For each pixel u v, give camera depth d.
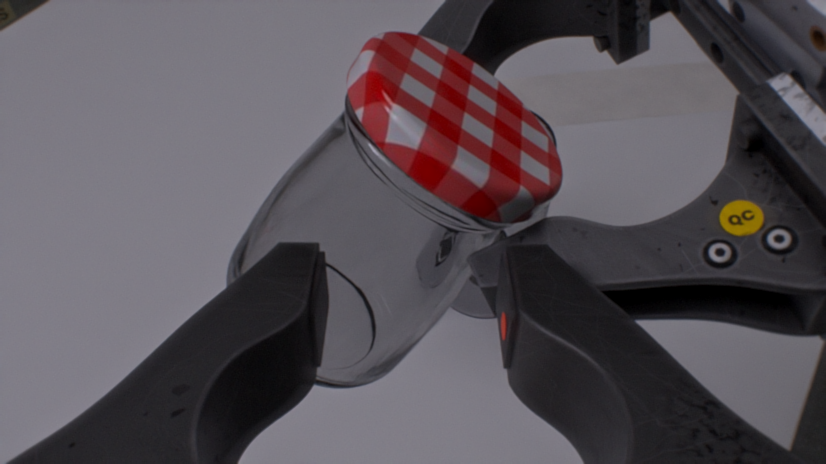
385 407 0.477
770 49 0.183
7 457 0.458
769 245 0.139
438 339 0.508
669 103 0.654
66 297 0.531
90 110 0.653
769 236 0.140
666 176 0.601
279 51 0.704
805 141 0.137
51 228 0.571
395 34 0.167
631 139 0.627
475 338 0.508
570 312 0.127
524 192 0.149
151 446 0.102
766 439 0.104
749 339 0.506
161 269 0.546
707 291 0.161
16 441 0.465
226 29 0.725
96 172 0.607
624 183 0.596
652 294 0.164
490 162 0.149
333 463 0.454
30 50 0.706
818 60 0.156
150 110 0.653
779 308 0.156
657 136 0.629
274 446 0.461
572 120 0.641
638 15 0.198
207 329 0.122
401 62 0.159
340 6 0.748
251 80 0.678
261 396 0.128
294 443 0.462
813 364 0.495
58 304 0.527
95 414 0.107
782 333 0.156
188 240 0.563
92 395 0.484
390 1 0.753
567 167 0.608
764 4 0.166
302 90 0.669
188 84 0.675
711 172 0.603
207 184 0.598
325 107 0.655
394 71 0.153
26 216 0.578
